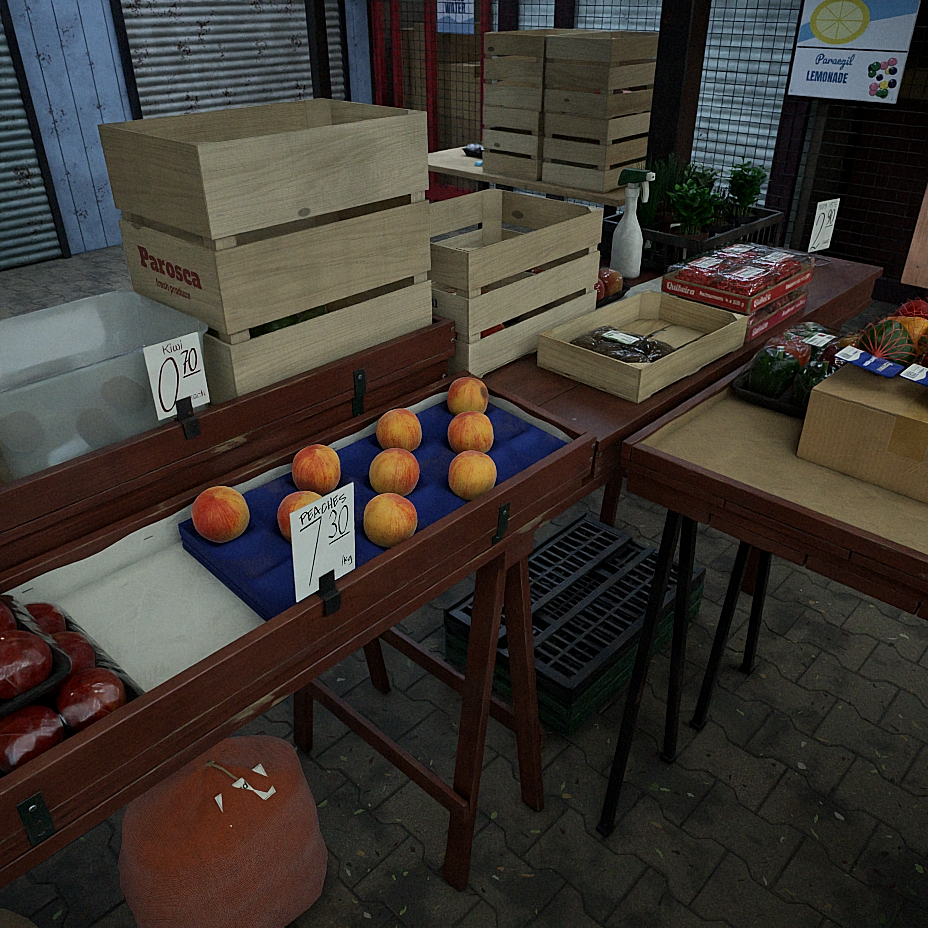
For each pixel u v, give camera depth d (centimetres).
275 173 107.2
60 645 85.6
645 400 142.1
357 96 648.3
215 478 115.5
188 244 108.3
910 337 124.7
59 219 512.8
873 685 205.8
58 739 79.0
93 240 537.5
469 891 159.6
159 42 521.2
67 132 503.3
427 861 165.1
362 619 101.3
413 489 117.9
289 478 116.6
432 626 225.0
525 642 142.8
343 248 119.9
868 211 435.4
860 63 410.9
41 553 100.2
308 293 118.0
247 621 98.3
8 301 454.5
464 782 148.4
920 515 114.9
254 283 110.6
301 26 588.7
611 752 188.0
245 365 114.2
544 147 294.7
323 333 122.6
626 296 188.6
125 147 110.0
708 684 187.8
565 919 154.8
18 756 76.3
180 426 107.2
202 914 134.4
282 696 96.5
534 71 286.3
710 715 197.4
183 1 523.1
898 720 196.0
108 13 496.8
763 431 136.4
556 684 186.2
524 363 156.0
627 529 264.3
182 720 84.8
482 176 314.8
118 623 96.8
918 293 434.5
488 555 118.9
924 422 113.3
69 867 164.2
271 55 580.0
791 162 454.1
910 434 115.3
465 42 619.1
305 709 182.6
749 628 200.7
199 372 107.4
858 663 212.4
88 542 99.3
